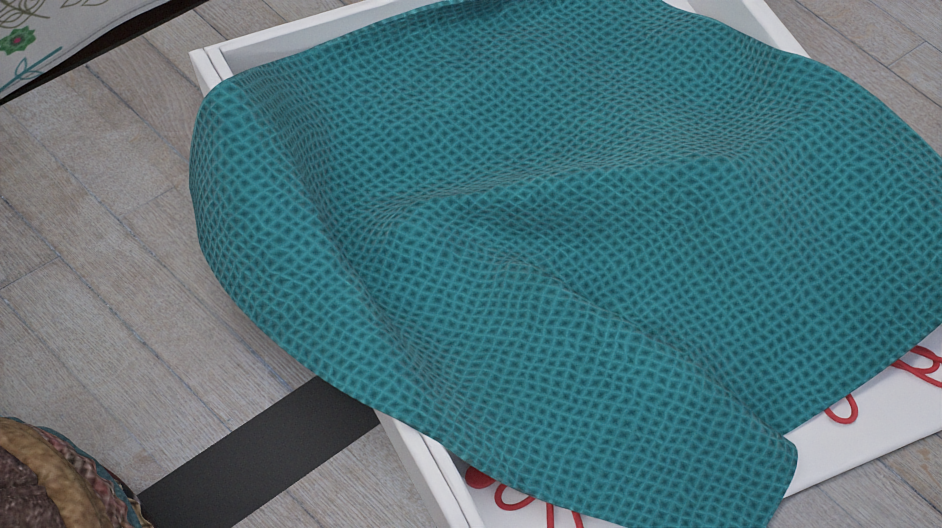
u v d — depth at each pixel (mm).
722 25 713
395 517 604
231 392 628
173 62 721
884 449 624
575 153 665
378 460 616
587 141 669
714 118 677
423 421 559
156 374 630
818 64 669
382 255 630
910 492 626
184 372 632
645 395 592
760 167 628
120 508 520
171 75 716
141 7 731
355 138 672
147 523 561
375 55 694
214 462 611
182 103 708
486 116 685
